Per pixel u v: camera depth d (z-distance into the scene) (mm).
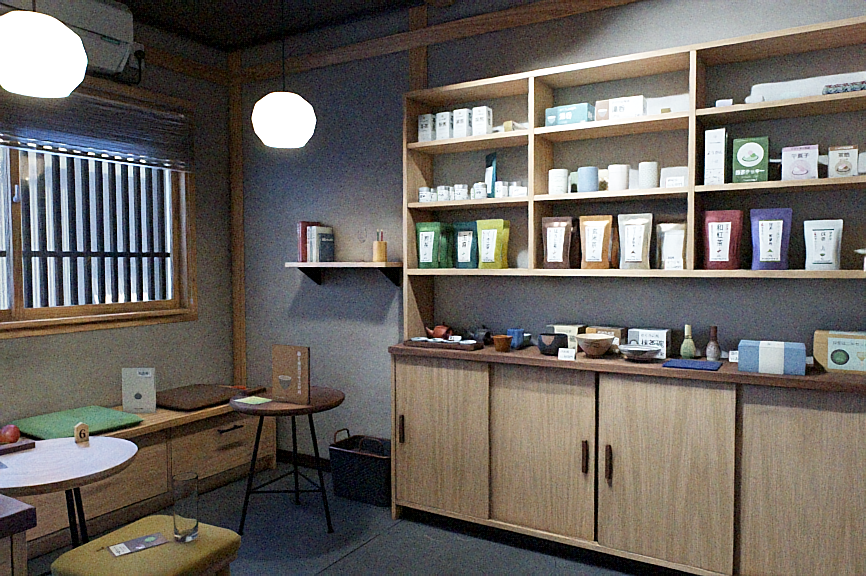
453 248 2955
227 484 3229
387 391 3193
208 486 3133
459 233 2798
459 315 2952
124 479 2705
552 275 2471
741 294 2339
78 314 3012
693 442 2135
